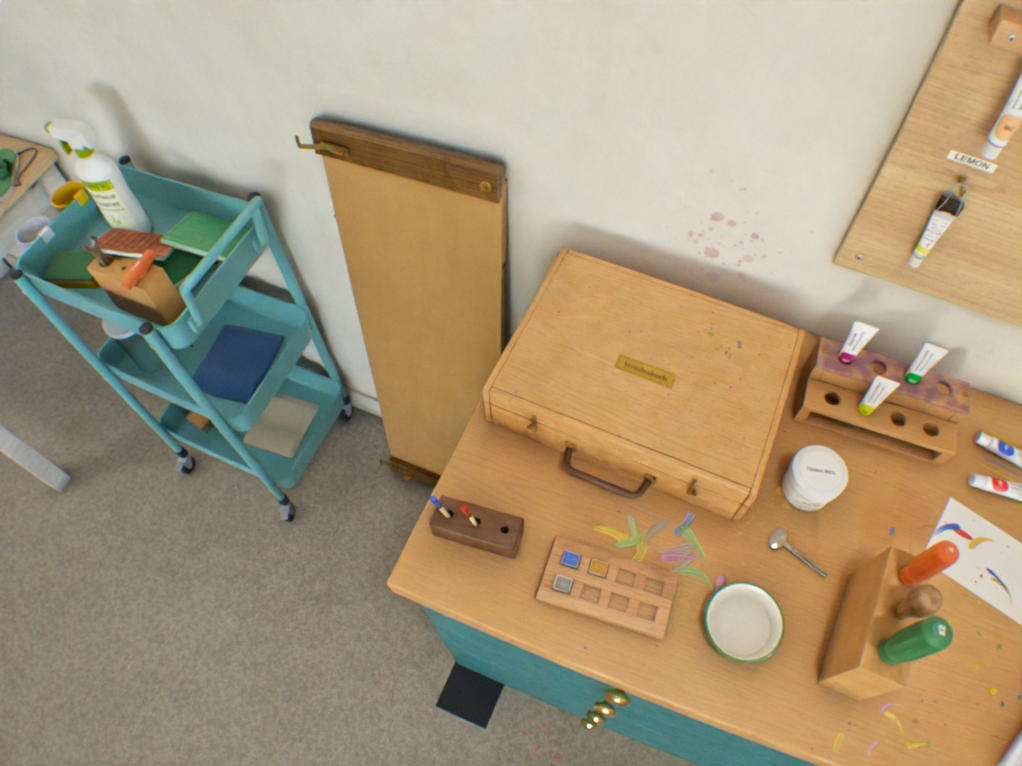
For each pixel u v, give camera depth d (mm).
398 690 1521
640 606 762
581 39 734
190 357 1494
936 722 687
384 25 821
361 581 1654
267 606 1625
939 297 795
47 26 1069
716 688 721
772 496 833
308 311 1493
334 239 1269
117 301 1155
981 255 721
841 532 806
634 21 691
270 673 1543
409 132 961
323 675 1540
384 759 1444
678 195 861
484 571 796
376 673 1541
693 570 789
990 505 814
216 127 1127
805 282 889
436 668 1545
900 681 612
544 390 825
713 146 779
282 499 1664
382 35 835
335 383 1729
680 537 811
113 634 1588
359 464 1816
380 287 1239
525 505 837
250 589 1647
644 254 974
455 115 901
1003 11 504
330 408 1688
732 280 943
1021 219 663
